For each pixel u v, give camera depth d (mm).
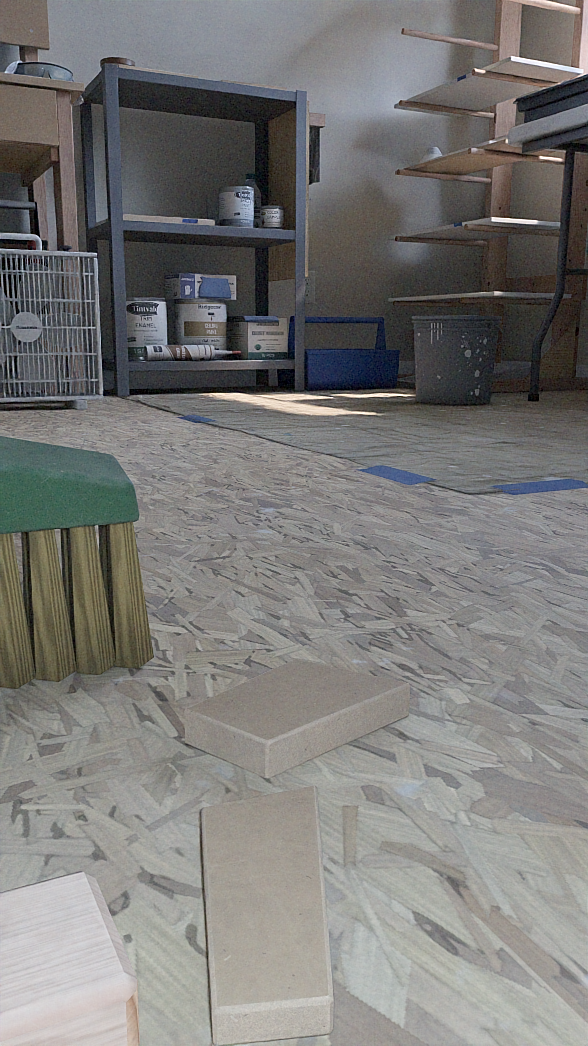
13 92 2110
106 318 2840
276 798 355
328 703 431
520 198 3277
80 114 2661
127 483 465
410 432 1724
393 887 319
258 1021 248
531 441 1576
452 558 779
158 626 597
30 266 2105
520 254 3303
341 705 429
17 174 2640
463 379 2315
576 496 1073
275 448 1490
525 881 324
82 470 457
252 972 260
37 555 465
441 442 1565
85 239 2763
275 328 2794
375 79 3086
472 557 782
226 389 2905
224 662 533
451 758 415
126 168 2775
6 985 151
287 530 883
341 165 3094
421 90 3173
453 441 1569
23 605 476
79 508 458
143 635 516
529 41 3164
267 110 2737
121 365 2552
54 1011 147
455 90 2825
